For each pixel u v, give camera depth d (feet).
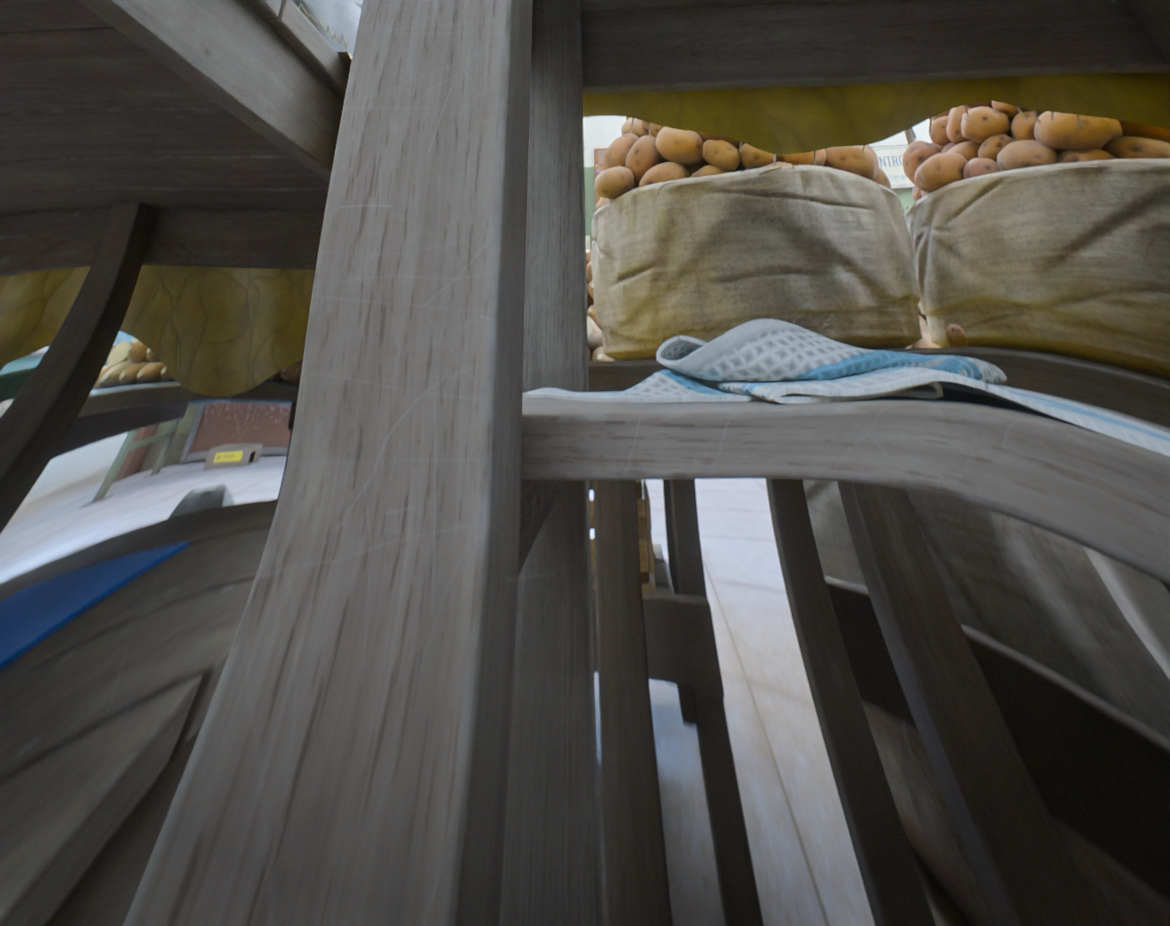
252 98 1.842
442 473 0.546
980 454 0.682
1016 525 3.599
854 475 0.677
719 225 2.601
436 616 0.504
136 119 2.693
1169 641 3.942
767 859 3.361
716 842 3.110
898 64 2.494
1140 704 3.468
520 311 0.750
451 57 0.755
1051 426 0.697
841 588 3.217
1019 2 2.577
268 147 2.990
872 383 0.820
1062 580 3.562
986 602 3.447
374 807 0.482
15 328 4.080
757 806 3.522
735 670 4.221
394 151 0.702
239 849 0.489
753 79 2.517
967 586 3.467
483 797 0.521
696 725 3.242
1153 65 2.402
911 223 3.323
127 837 1.741
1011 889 1.884
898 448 0.685
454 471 0.546
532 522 0.996
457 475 0.544
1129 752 3.137
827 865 3.431
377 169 0.694
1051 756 3.112
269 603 0.522
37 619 2.509
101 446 18.737
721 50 2.592
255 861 0.487
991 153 3.034
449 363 0.592
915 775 3.470
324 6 2.978
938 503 3.563
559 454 0.712
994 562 3.488
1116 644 3.554
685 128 2.682
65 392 3.528
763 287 2.443
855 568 3.610
